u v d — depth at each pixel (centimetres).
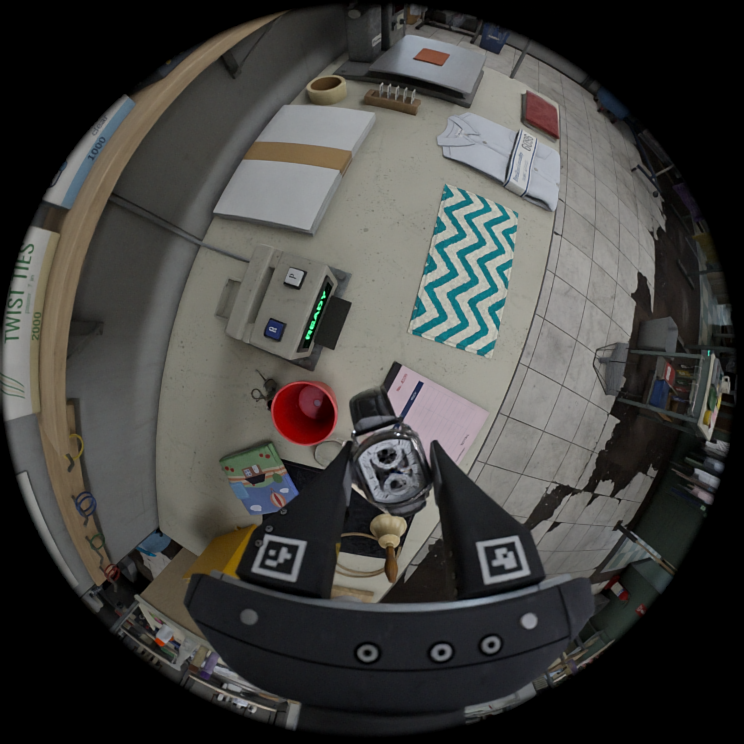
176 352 47.0
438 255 43.2
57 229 8.4
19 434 10.1
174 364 47.3
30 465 11.7
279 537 8.2
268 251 32.2
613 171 109.6
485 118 38.5
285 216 40.6
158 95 7.0
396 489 13.1
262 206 40.4
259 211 40.6
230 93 23.7
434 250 43.2
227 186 39.9
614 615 111.8
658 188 92.4
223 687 95.9
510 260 42.7
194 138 25.5
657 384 96.4
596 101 90.1
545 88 100.3
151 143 18.3
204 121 24.4
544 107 33.7
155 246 32.5
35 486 11.9
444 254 43.2
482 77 35.7
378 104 38.5
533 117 34.9
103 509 30.0
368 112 37.1
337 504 10.4
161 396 48.3
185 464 49.9
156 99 7.1
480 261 43.0
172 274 40.4
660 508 120.0
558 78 93.1
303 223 40.7
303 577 6.7
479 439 46.8
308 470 48.1
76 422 23.7
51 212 8.1
